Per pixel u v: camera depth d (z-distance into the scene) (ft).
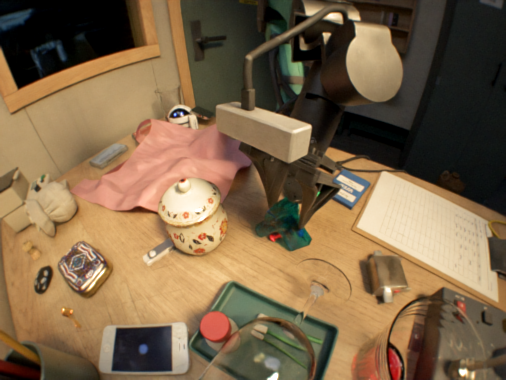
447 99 3.325
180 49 2.327
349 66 0.435
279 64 1.129
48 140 1.476
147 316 0.764
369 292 0.822
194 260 0.984
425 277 0.834
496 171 3.276
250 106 0.534
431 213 1.125
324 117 0.673
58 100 1.429
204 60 2.776
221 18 2.646
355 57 0.429
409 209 1.163
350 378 0.573
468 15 2.157
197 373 0.610
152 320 0.753
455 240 0.953
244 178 1.456
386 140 7.072
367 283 0.856
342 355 0.641
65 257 0.859
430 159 4.277
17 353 0.356
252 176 1.470
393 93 0.465
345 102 0.570
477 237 0.944
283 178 0.992
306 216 0.876
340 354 0.645
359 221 1.116
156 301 0.819
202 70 2.830
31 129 1.297
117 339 0.651
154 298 0.829
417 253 0.926
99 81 1.708
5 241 0.995
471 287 0.730
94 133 1.886
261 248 1.032
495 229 0.969
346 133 7.411
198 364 0.635
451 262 0.855
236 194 1.335
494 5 1.736
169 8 1.914
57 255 0.959
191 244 0.847
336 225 1.122
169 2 1.870
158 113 2.519
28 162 1.359
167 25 2.044
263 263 0.969
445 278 0.800
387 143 6.896
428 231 1.023
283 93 1.108
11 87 0.999
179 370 0.591
